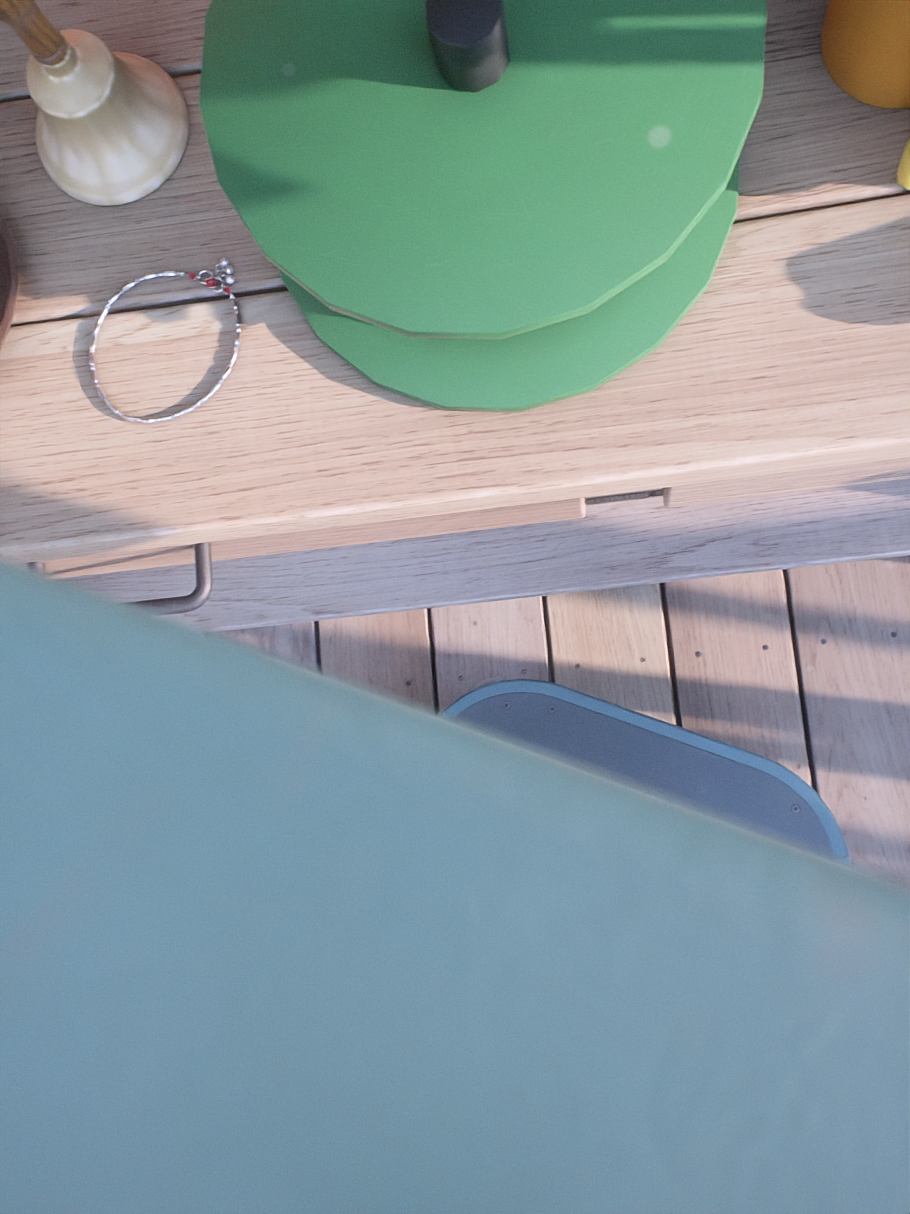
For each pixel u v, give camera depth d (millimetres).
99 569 759
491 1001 112
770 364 601
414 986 113
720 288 610
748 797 1196
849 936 109
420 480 618
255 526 634
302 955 115
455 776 115
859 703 1444
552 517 726
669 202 507
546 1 526
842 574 1466
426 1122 111
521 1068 111
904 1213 105
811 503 1194
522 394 608
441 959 113
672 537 1208
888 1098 106
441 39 495
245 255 647
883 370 594
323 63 536
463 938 113
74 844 119
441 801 115
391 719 118
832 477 692
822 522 1191
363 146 529
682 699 1472
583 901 112
